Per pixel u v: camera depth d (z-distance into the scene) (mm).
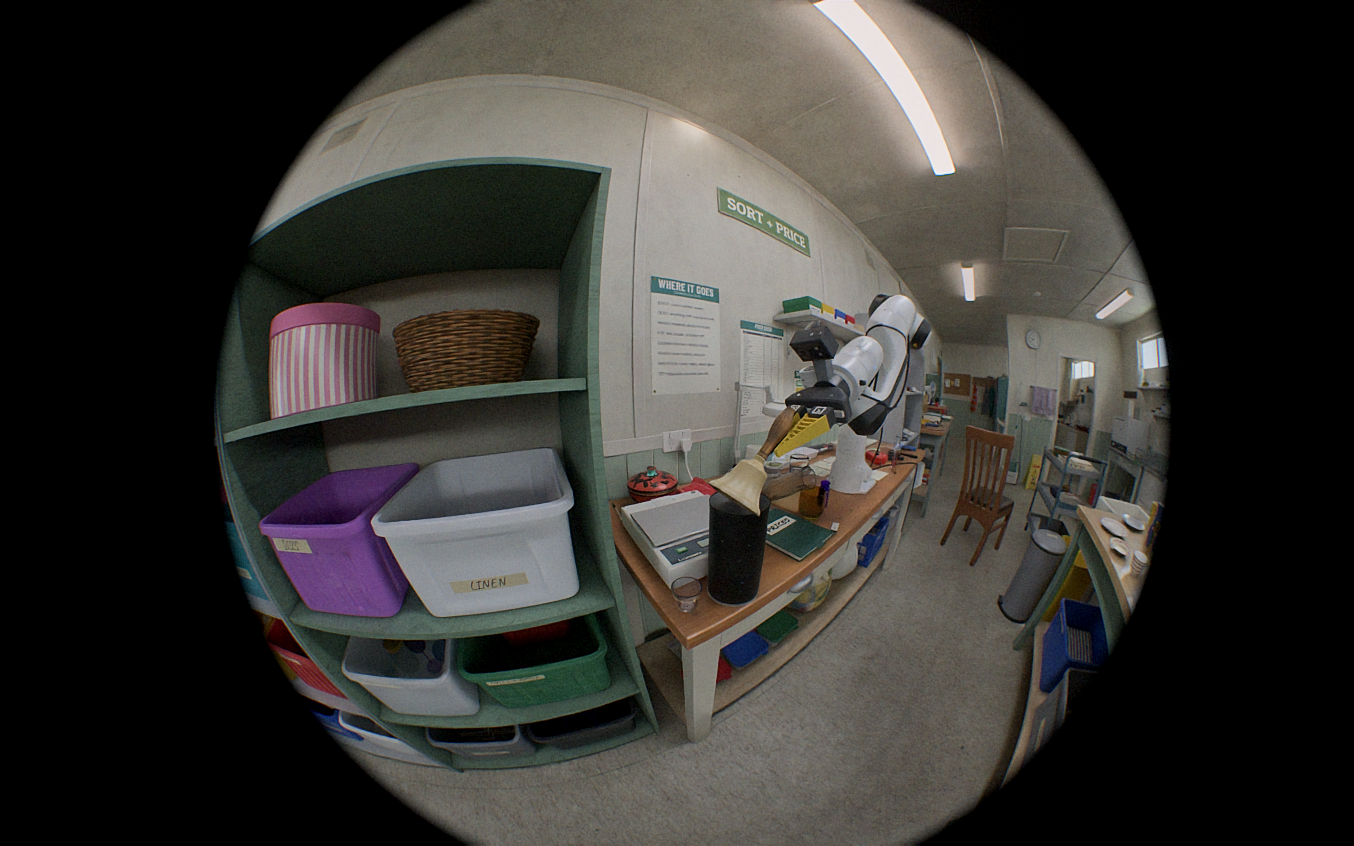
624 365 841
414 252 316
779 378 1259
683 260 893
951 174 602
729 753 484
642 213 766
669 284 878
